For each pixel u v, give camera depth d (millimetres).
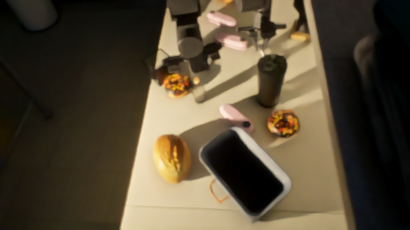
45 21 2703
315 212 789
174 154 834
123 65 2414
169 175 827
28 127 2154
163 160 826
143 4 2837
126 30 2650
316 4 474
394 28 312
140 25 2671
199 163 894
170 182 844
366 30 433
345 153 331
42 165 1972
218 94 1031
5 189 1899
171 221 807
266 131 934
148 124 987
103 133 2069
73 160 1972
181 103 1023
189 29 727
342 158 329
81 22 2768
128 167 1908
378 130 324
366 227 288
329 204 795
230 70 1086
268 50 1124
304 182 834
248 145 771
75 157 1983
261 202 810
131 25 2682
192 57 784
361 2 468
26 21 2654
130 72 2365
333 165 854
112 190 1832
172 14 756
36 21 2662
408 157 279
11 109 1971
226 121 967
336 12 460
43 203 1825
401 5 311
